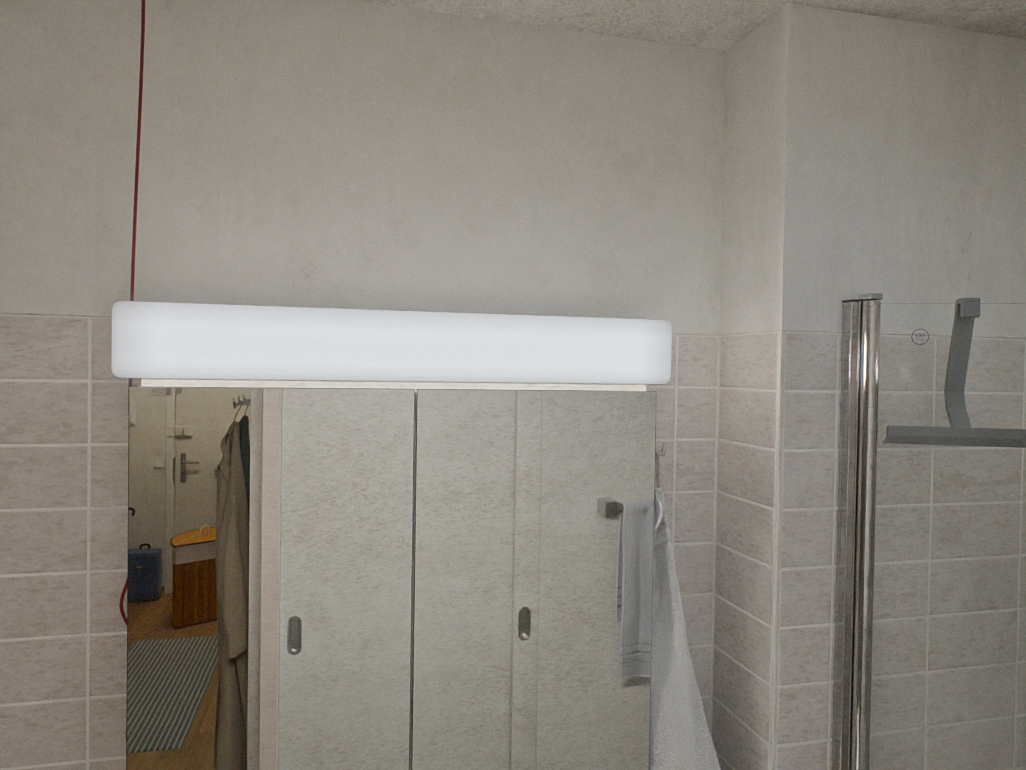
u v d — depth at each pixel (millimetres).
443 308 1267
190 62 1160
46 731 1128
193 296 1168
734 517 1339
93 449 1136
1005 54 1311
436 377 1099
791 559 1222
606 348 1164
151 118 1148
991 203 1310
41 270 1115
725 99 1390
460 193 1270
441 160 1261
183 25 1156
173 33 1153
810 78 1214
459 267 1273
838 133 1229
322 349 1057
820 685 1241
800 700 1232
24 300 1110
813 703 1238
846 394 1223
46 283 1117
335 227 1220
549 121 1307
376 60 1231
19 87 1103
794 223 1212
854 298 1244
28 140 1107
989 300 1313
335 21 1213
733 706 1335
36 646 1122
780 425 1211
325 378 1061
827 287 1230
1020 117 1322
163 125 1152
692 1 1204
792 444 1218
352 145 1224
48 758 1129
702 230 1385
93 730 1144
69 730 1136
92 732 1144
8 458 1107
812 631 1235
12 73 1100
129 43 1138
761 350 1262
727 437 1365
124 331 992
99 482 1139
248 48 1181
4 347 1103
